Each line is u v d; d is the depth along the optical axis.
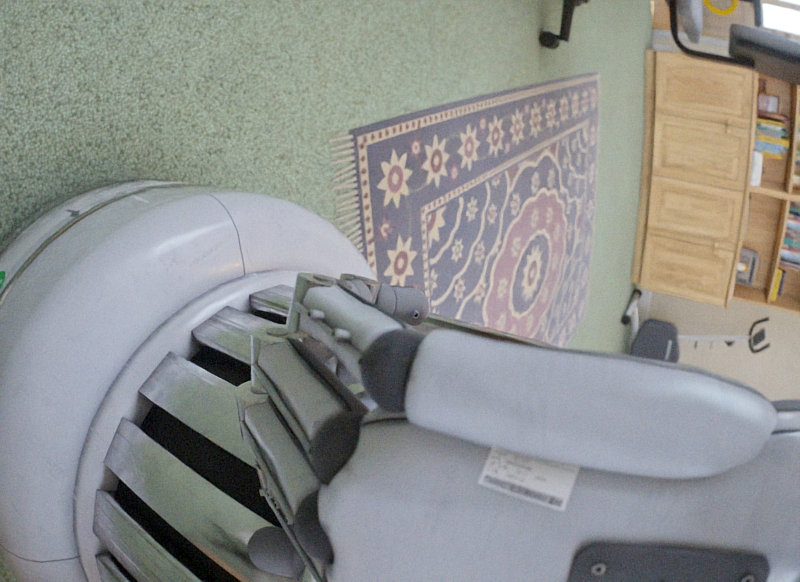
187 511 0.224
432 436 0.097
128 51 0.454
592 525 0.083
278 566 0.155
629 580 0.079
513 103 1.267
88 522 0.252
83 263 0.282
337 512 0.102
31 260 0.308
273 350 0.149
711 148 2.953
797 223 2.916
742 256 3.304
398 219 0.939
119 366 0.283
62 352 0.256
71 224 0.333
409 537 0.095
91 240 0.302
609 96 2.195
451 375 0.094
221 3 0.533
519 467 0.090
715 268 3.249
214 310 0.319
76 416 0.261
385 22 0.795
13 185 0.383
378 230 0.895
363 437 0.102
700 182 3.089
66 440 0.255
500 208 1.315
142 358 0.285
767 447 0.077
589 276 2.385
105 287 0.279
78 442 0.262
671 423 0.083
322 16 0.677
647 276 3.577
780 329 3.483
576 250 2.061
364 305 0.124
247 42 0.584
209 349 0.305
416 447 0.096
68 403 0.257
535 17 1.314
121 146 0.480
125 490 0.275
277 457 0.136
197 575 0.216
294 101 0.677
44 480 0.244
